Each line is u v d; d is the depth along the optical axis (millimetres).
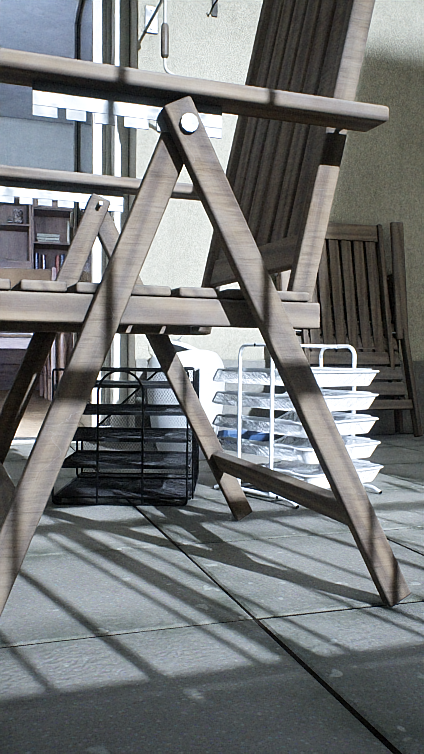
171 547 1317
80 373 871
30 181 1334
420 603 1038
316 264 1034
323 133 1038
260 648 872
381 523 1525
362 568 1202
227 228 901
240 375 1802
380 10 3144
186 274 2921
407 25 3187
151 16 2810
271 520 1540
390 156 3187
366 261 3115
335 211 3115
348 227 3105
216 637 904
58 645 876
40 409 4401
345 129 1003
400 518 1574
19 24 5007
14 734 673
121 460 1787
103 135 3047
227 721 700
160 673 802
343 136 1041
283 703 737
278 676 798
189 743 660
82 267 1359
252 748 653
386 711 724
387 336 3071
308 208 1031
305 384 947
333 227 3082
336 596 1062
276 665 826
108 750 648
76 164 3901
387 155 3182
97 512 1601
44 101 842
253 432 2669
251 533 1426
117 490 1763
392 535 1426
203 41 2906
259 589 1088
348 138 3120
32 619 960
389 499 1778
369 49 3135
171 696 749
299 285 1026
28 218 6811
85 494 1711
